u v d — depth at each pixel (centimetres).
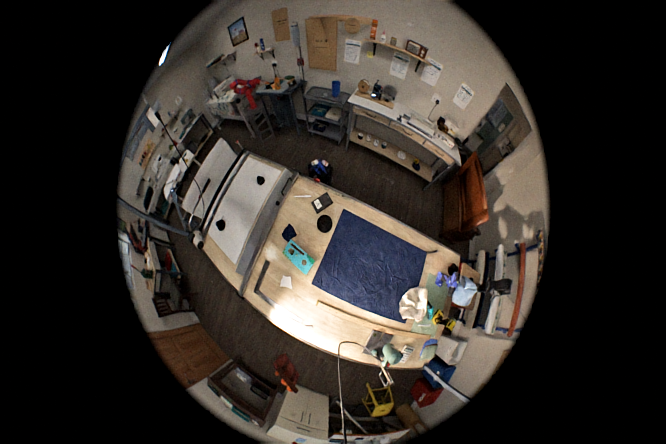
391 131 186.8
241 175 100.8
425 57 73.0
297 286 75.7
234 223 86.8
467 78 56.9
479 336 59.1
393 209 186.9
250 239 77.3
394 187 198.7
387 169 209.4
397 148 194.4
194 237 68.9
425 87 102.8
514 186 71.0
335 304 72.5
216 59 111.8
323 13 67.5
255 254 77.4
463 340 83.4
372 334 64.4
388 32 69.5
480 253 113.4
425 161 194.1
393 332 64.2
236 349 109.3
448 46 44.8
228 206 91.2
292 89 150.5
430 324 63.6
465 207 125.1
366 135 200.7
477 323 72.7
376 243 84.4
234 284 72.6
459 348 78.2
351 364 115.4
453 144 110.3
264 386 79.2
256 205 91.9
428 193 197.4
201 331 98.3
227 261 77.6
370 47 94.3
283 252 81.6
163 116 88.3
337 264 80.1
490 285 33.7
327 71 143.3
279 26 85.5
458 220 134.2
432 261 80.0
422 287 71.9
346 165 209.5
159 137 96.2
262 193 95.1
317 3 54.9
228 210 90.1
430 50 62.6
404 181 203.1
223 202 92.3
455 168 161.6
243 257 73.4
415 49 67.8
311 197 95.0
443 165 186.2
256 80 130.0
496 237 102.5
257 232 80.6
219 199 93.0
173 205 182.3
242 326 125.8
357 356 59.7
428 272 77.5
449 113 107.3
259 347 117.4
